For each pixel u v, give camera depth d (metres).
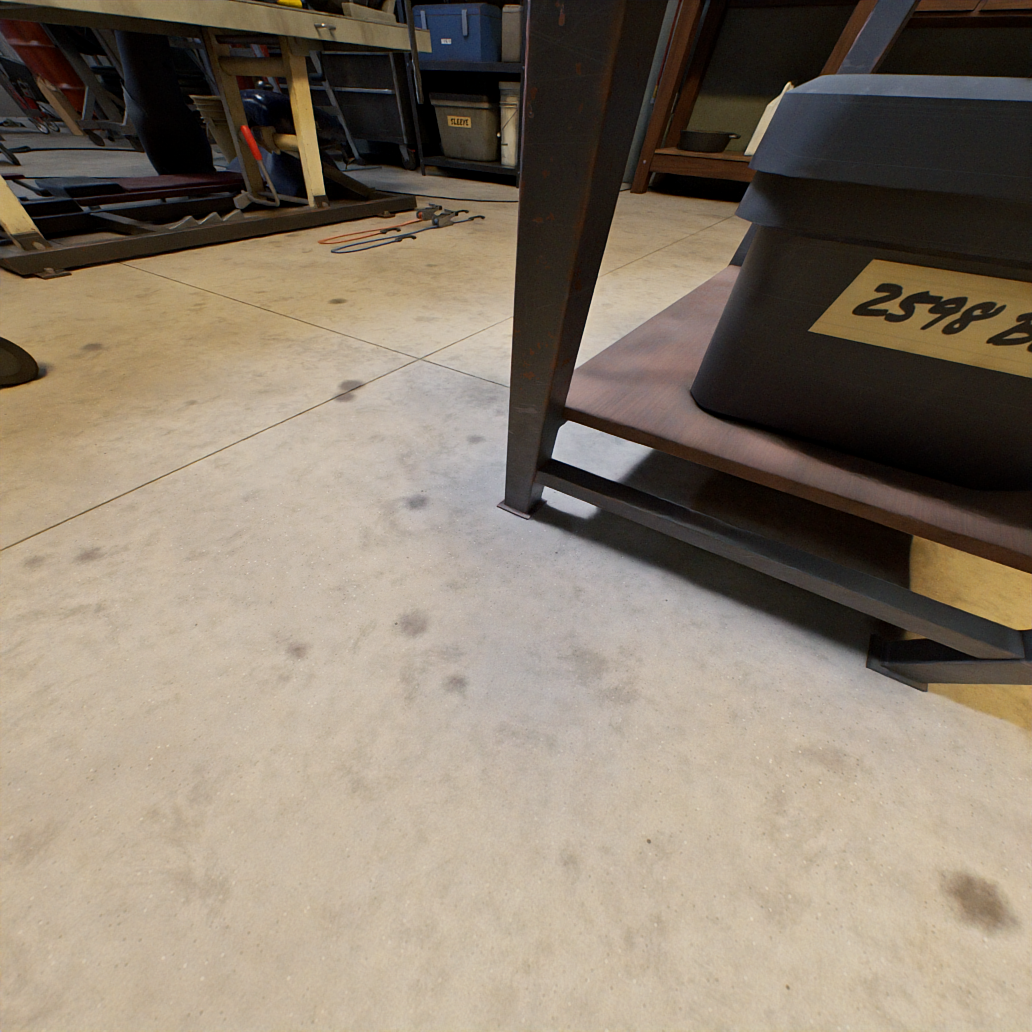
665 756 0.332
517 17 1.757
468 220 1.688
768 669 0.386
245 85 2.579
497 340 0.879
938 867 0.289
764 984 0.247
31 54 3.359
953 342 0.206
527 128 0.161
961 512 0.268
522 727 0.343
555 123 0.155
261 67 1.259
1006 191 0.147
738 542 0.345
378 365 0.781
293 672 0.369
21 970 0.241
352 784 0.311
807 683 0.378
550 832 0.295
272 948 0.251
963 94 0.136
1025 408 0.218
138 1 0.890
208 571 0.441
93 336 0.825
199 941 0.252
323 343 0.839
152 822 0.291
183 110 1.529
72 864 0.274
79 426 0.614
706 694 0.368
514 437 0.366
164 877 0.271
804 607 0.435
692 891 0.276
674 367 0.400
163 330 0.856
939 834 0.302
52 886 0.266
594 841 0.292
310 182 1.440
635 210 1.968
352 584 0.436
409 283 1.116
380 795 0.307
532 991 0.242
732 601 0.438
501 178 2.554
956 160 0.147
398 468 0.571
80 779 0.307
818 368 0.254
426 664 0.378
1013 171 0.143
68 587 0.421
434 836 0.291
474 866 0.281
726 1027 0.235
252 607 0.413
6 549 0.452
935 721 0.358
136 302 0.956
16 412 0.633
